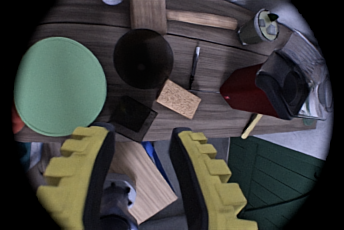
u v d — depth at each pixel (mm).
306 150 691
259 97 295
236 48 430
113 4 299
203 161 68
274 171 956
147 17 287
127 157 536
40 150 616
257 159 1115
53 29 281
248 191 1160
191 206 56
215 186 56
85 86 242
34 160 566
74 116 242
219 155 1477
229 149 1461
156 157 1002
